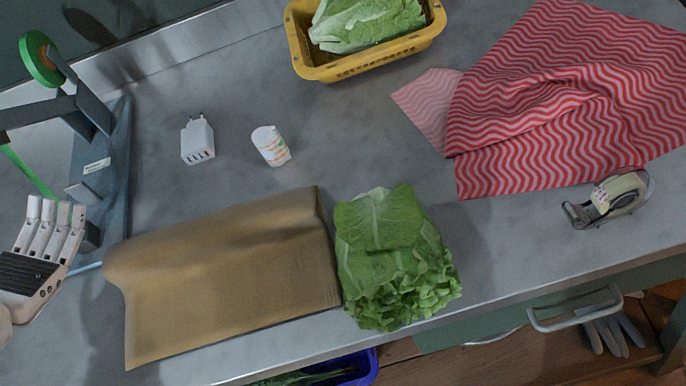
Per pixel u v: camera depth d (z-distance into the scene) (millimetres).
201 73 1009
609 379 1271
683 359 1250
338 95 885
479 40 864
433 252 612
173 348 716
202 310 731
